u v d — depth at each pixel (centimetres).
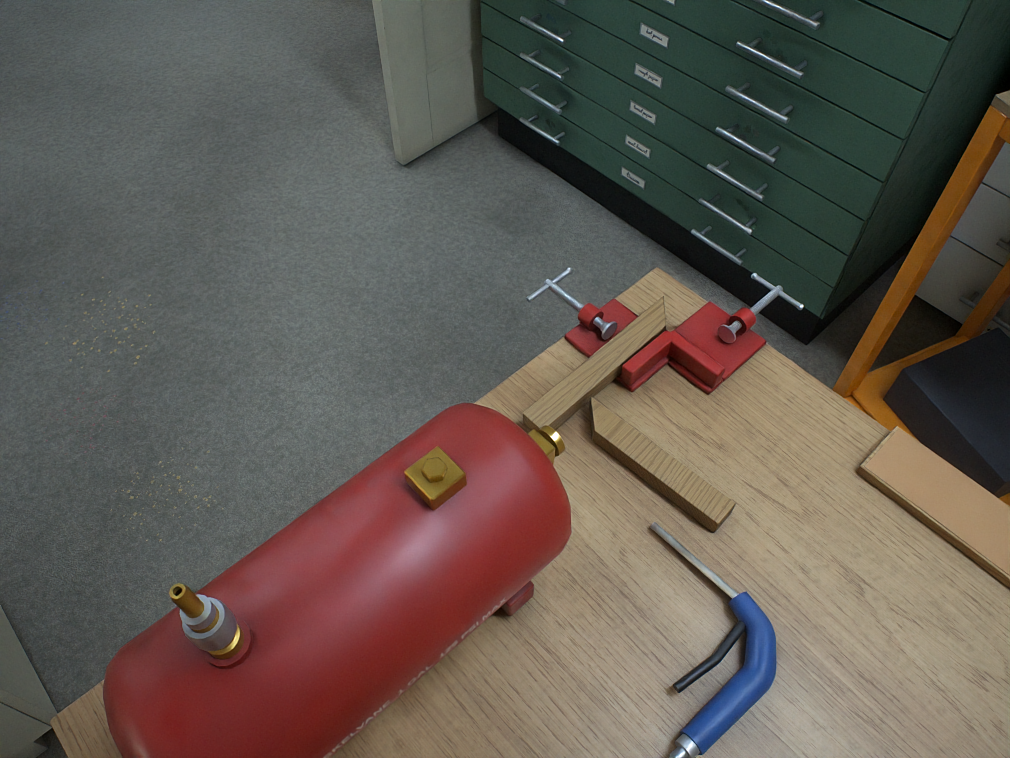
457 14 194.6
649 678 52.5
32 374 172.9
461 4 193.6
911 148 132.1
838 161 137.9
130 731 37.9
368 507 44.9
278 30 257.3
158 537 149.3
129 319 182.3
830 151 138.0
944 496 59.3
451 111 213.9
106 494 154.8
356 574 42.4
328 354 175.6
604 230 198.7
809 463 62.3
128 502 153.8
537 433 53.5
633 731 50.5
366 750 49.9
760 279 71.8
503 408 65.7
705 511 58.0
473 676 52.7
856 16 120.3
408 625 42.9
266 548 44.8
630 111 170.6
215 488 155.6
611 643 54.0
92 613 140.3
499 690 52.2
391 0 177.1
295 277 189.8
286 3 267.8
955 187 110.3
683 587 56.3
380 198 206.6
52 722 50.9
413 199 206.3
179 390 170.0
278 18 261.9
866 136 130.9
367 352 175.9
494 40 192.4
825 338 177.4
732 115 150.1
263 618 40.8
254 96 234.9
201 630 36.2
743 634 54.2
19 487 155.8
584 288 186.9
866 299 184.4
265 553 44.3
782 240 158.4
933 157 147.4
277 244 196.7
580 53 172.1
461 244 196.1
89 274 191.2
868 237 149.3
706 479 61.6
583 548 58.2
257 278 189.7
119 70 244.7
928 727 50.3
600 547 58.2
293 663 40.2
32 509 152.9
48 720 120.4
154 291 187.5
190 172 213.9
